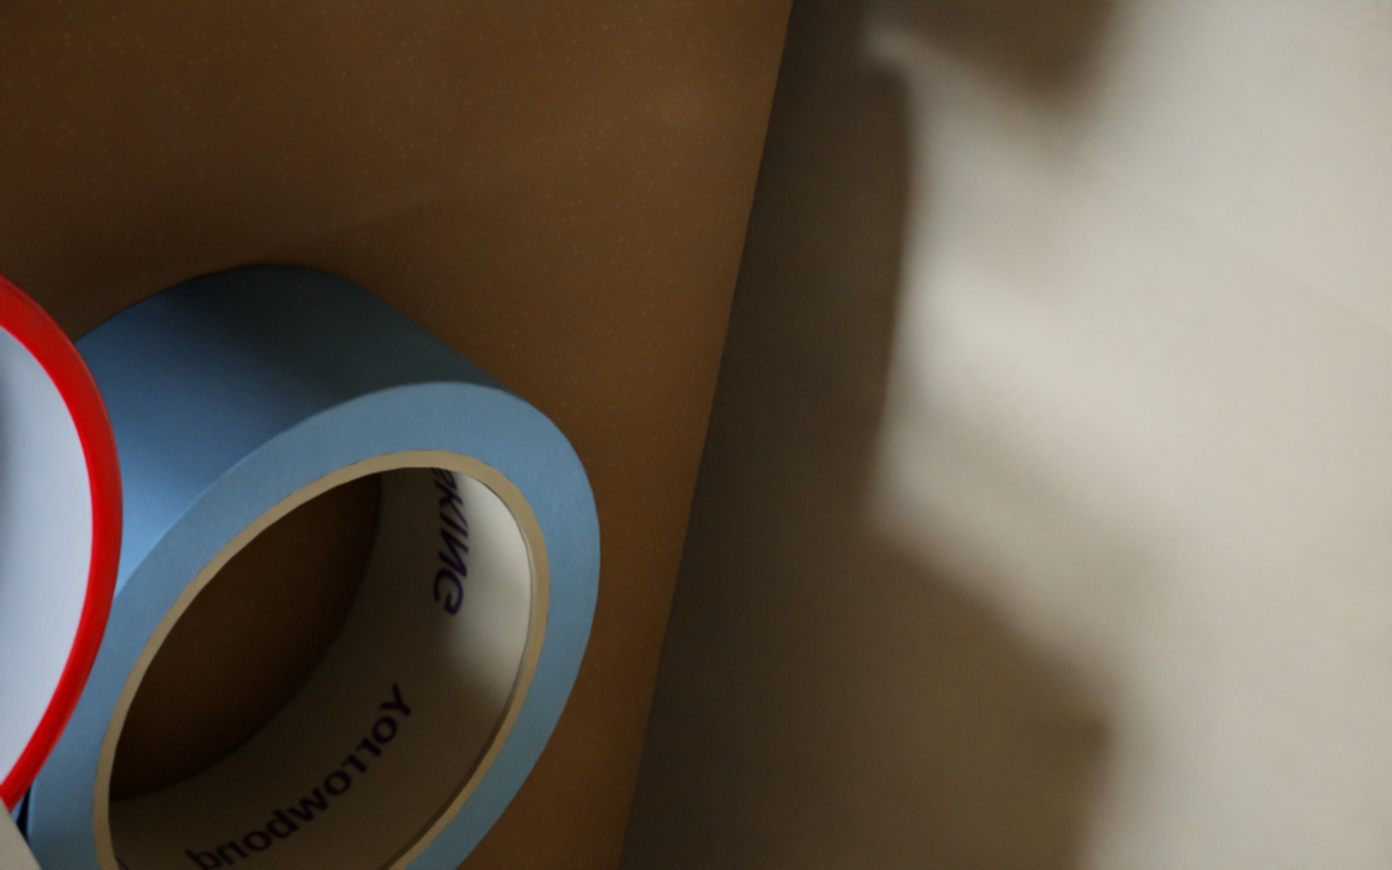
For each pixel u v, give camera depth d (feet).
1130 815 1.613
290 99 1.319
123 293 1.301
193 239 1.317
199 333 1.291
